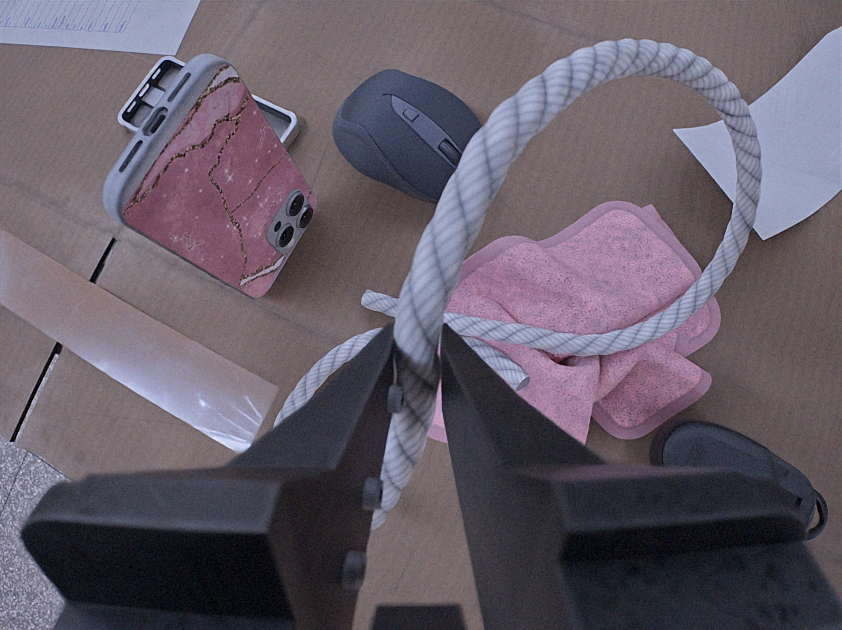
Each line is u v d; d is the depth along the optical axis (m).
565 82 0.120
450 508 0.281
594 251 0.298
